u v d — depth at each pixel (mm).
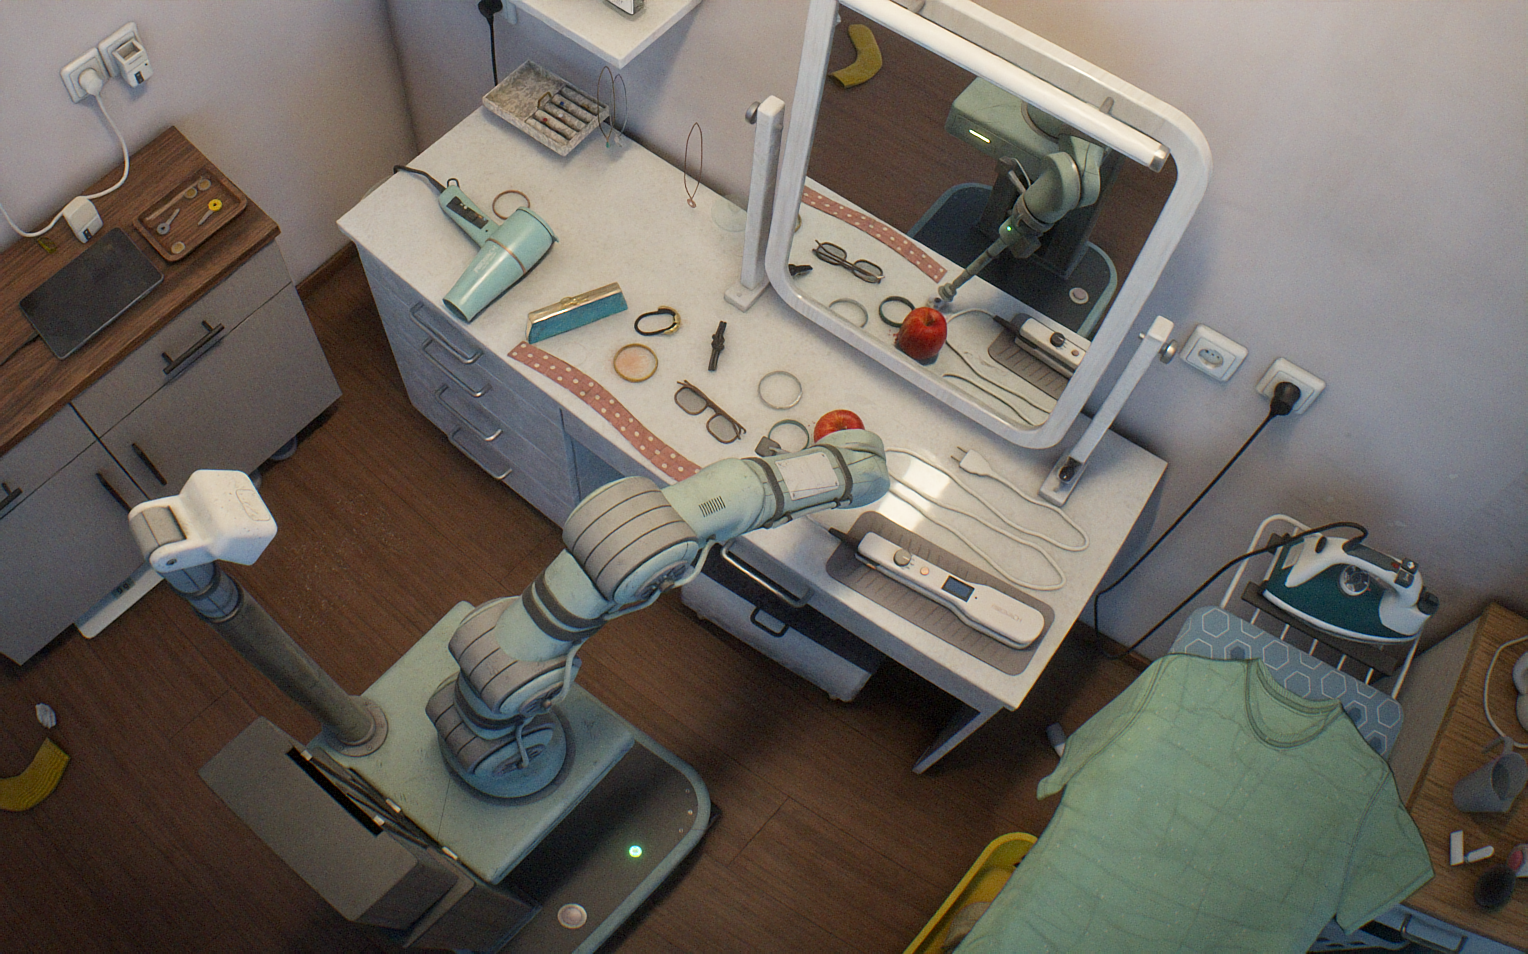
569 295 1841
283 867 1670
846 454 1255
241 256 1901
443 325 1911
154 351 1823
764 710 1984
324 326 2638
